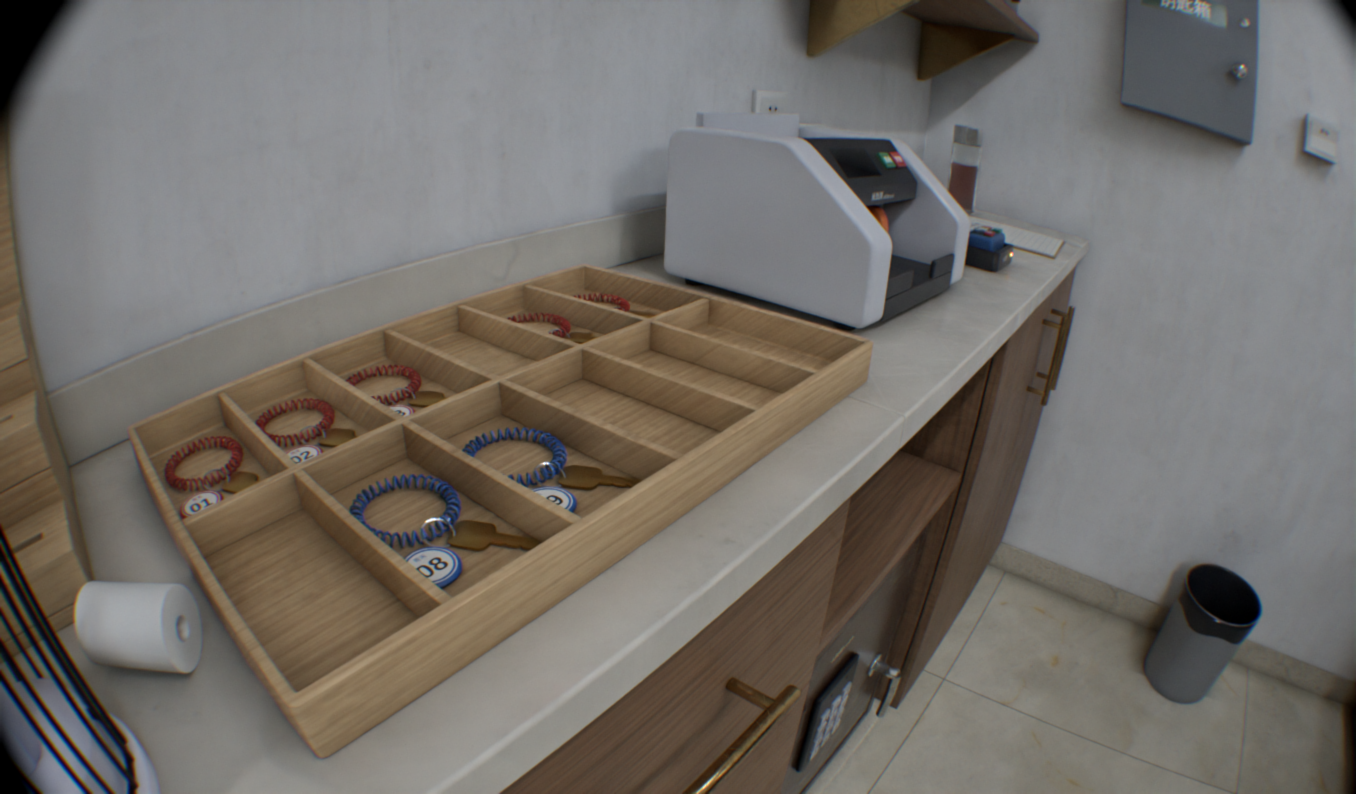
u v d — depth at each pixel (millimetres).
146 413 400
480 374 440
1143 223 1223
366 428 412
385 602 280
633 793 386
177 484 329
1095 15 1094
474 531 329
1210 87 941
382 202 540
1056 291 1152
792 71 959
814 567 497
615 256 784
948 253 762
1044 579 1657
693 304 579
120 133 318
